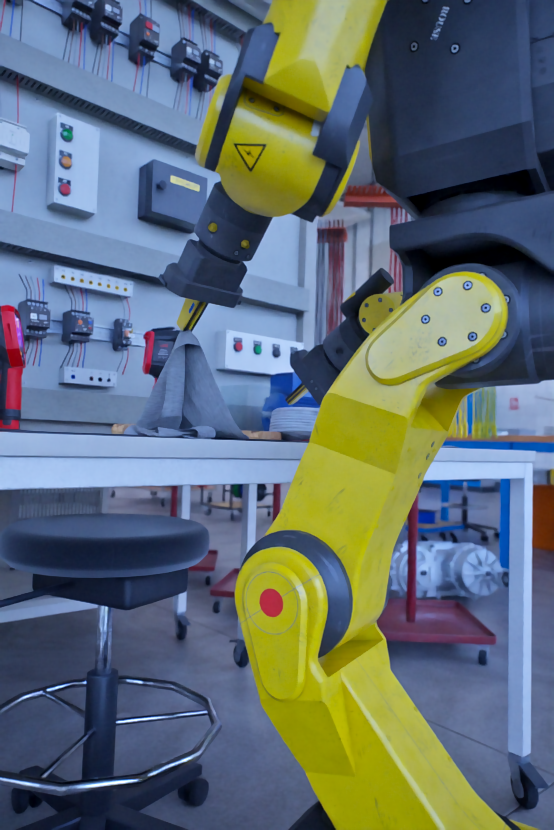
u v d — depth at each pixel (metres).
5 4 1.385
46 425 1.397
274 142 0.523
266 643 0.667
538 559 4.420
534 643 2.473
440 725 1.712
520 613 1.360
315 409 1.237
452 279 0.597
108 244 1.473
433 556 3.080
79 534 0.956
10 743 1.540
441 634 2.188
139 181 1.585
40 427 1.388
